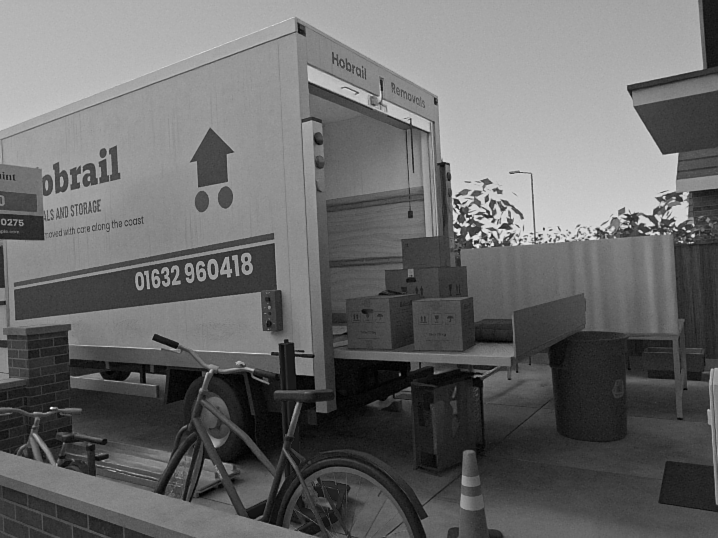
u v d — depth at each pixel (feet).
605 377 13.812
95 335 16.061
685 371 18.420
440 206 17.297
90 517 6.875
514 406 17.852
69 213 16.687
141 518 6.275
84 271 16.301
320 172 11.757
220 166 13.108
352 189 19.350
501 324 11.957
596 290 16.406
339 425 16.662
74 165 16.492
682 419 15.407
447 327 10.888
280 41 12.029
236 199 12.846
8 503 8.020
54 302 17.235
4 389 14.263
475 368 24.811
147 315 14.728
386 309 11.520
